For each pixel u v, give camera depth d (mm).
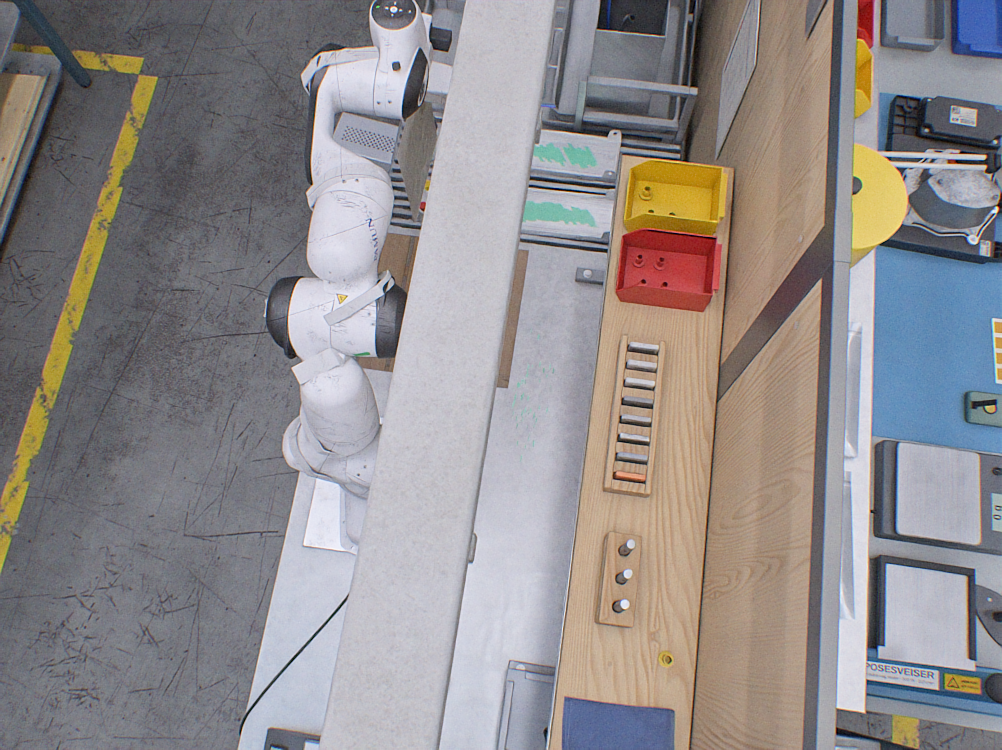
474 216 789
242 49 3274
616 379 1379
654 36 1886
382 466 720
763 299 1172
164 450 2801
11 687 2591
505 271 772
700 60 2269
